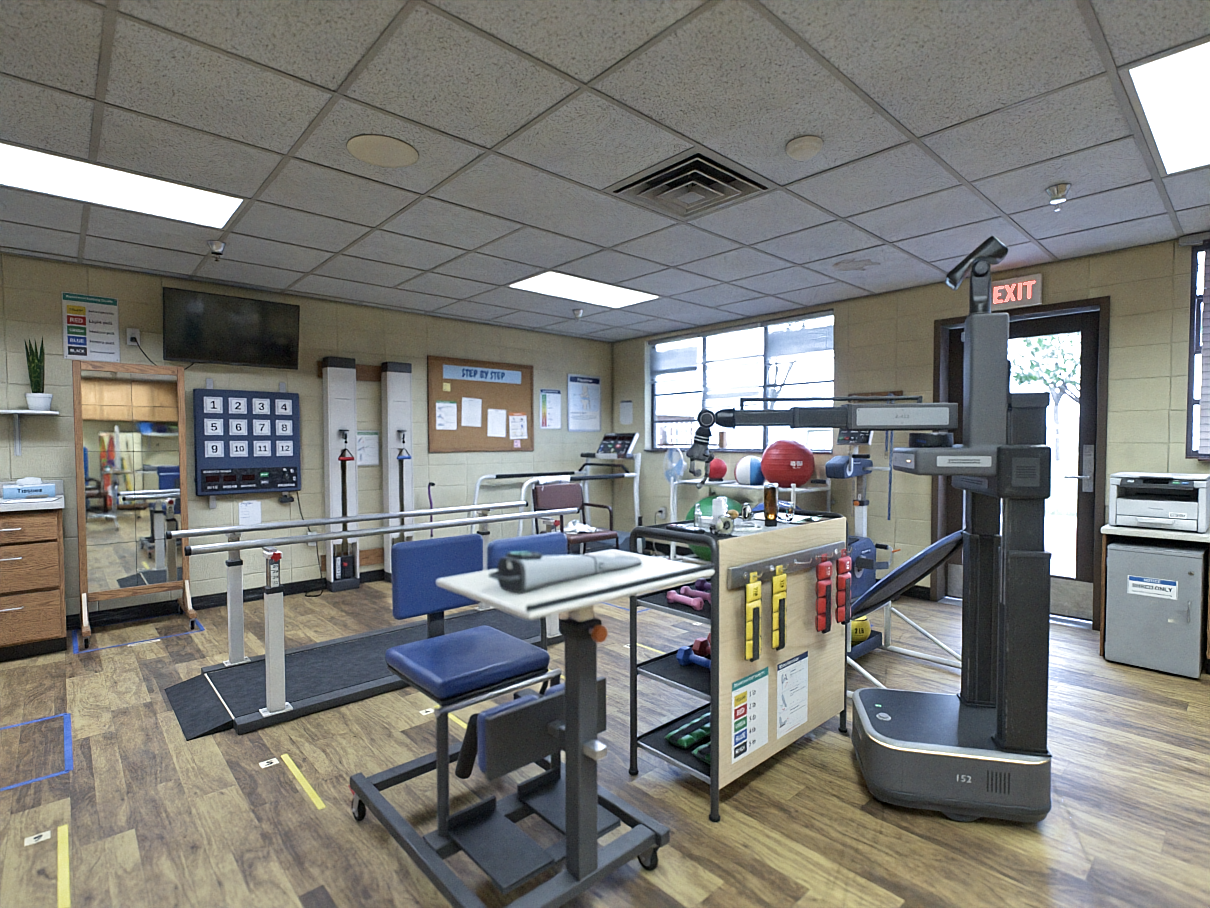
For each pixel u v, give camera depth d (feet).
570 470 22.756
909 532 15.824
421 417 18.697
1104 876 5.677
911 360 15.679
